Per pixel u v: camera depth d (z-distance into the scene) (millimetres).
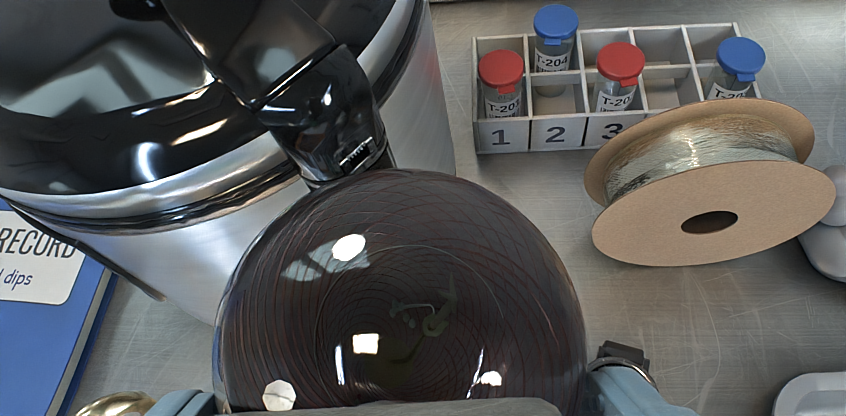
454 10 541
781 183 295
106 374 407
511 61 401
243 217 235
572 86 478
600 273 403
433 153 328
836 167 315
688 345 373
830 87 456
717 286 389
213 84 211
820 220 338
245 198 226
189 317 421
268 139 209
